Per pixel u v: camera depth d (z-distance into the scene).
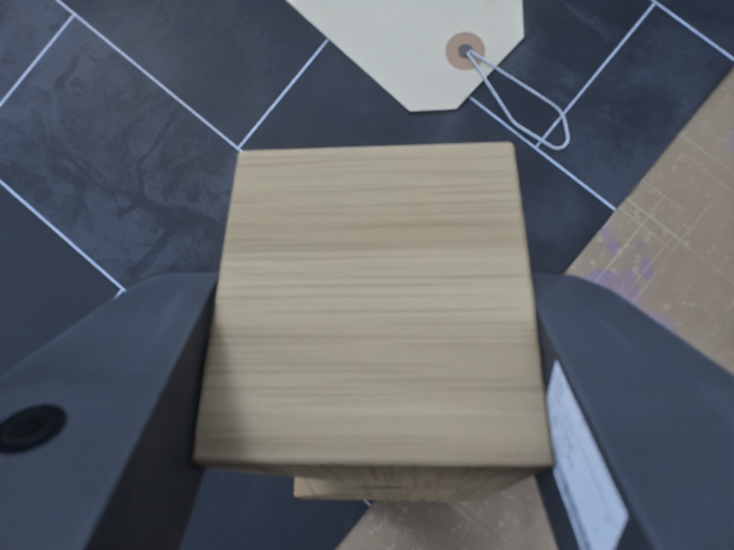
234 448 0.081
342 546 0.192
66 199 0.205
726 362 0.186
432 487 0.113
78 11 0.209
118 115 0.205
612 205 0.191
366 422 0.081
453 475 0.090
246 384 0.085
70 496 0.057
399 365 0.085
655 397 0.070
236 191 0.103
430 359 0.085
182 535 0.079
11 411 0.068
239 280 0.094
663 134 0.191
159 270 0.201
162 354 0.078
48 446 0.063
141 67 0.206
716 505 0.056
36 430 0.064
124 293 0.093
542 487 0.084
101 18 0.208
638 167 0.191
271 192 0.102
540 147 0.194
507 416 0.080
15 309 0.204
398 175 0.102
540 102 0.194
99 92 0.206
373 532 0.192
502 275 0.091
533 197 0.193
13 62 0.209
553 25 0.195
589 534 0.066
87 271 0.203
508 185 0.099
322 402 0.083
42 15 0.210
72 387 0.072
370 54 0.198
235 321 0.091
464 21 0.196
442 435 0.080
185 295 0.092
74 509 0.055
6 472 0.060
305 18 0.202
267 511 0.194
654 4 0.193
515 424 0.080
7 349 0.203
